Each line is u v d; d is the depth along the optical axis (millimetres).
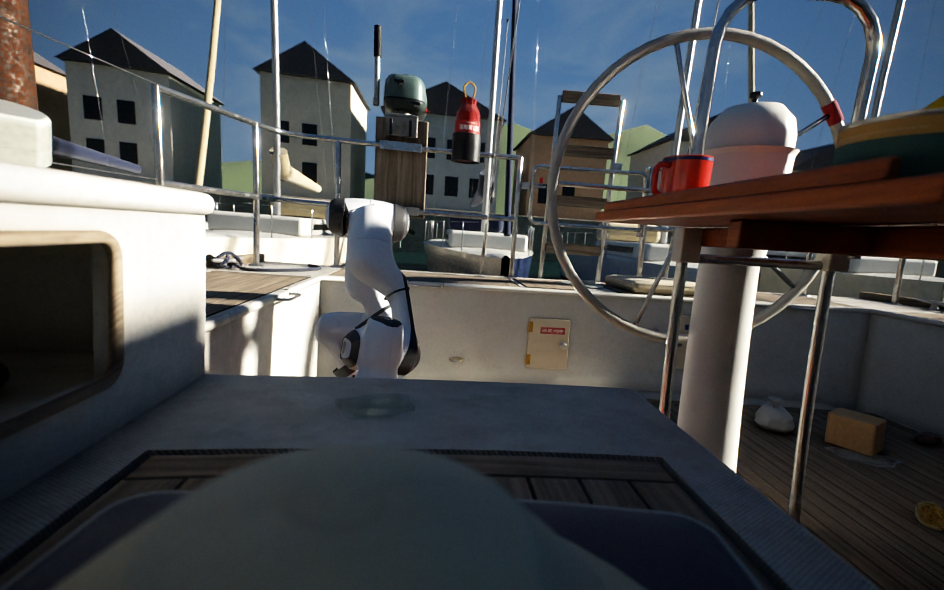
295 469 165
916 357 2093
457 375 2142
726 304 1215
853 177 440
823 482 1516
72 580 145
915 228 649
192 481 437
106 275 504
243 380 696
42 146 540
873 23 1106
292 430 544
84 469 452
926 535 1297
